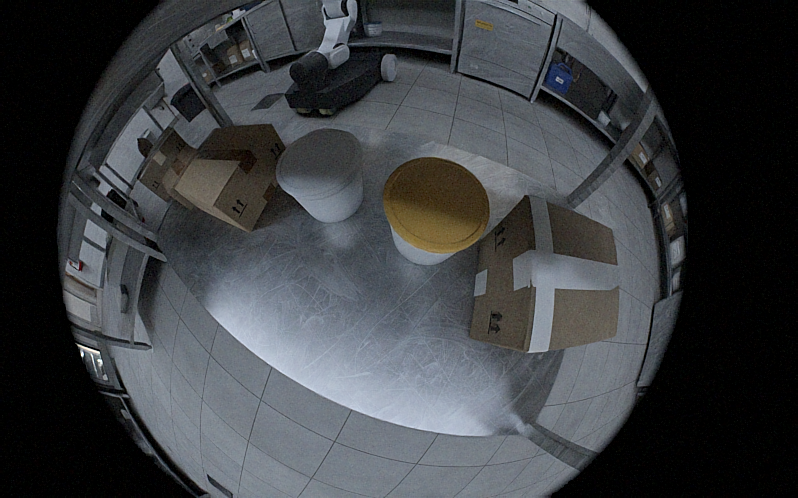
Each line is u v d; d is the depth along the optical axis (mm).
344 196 380
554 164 718
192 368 496
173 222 554
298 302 403
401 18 1102
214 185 357
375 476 314
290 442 389
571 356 388
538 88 802
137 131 1063
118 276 478
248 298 413
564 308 165
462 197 294
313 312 392
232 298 416
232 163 375
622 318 338
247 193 427
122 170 1031
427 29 1146
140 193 774
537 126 838
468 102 927
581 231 198
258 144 404
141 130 1136
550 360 277
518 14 356
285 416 439
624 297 376
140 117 996
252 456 329
